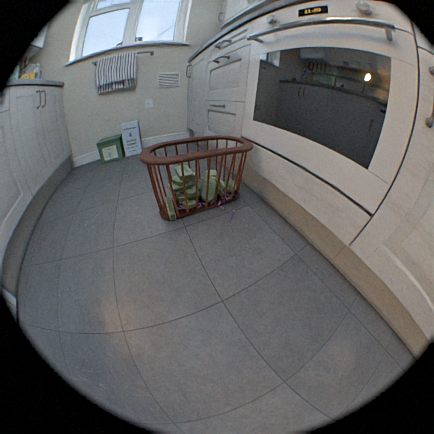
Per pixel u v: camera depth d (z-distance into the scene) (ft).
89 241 1.203
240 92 1.777
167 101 3.719
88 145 2.900
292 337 0.727
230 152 1.476
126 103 3.023
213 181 1.770
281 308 0.978
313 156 1.161
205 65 2.403
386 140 0.536
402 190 0.495
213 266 1.324
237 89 1.811
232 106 2.047
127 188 2.227
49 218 1.161
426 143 0.236
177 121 4.300
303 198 1.392
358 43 0.332
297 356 0.558
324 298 1.001
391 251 0.589
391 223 0.595
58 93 1.148
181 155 1.286
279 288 1.151
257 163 1.920
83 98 2.012
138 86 2.922
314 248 1.551
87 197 1.855
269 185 2.135
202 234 1.648
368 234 0.792
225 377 0.443
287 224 1.889
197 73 2.867
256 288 1.155
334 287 1.084
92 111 2.454
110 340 0.450
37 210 1.008
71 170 2.673
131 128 3.132
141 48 2.156
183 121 4.411
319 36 0.556
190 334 0.745
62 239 1.026
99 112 2.628
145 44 2.097
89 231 1.320
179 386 0.308
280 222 1.915
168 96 3.635
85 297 0.658
